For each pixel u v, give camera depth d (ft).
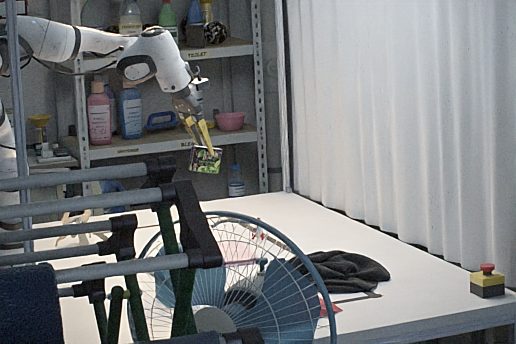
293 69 16.289
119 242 6.758
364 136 14.819
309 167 16.189
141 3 20.346
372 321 11.751
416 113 13.847
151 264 5.145
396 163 14.173
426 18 13.338
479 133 12.766
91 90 19.256
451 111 13.149
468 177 12.960
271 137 20.945
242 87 21.142
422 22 13.394
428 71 13.419
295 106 16.352
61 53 12.851
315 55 15.627
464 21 12.704
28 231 6.517
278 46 16.323
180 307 5.630
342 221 15.159
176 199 5.435
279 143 20.982
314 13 15.533
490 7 12.247
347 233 14.649
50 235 6.549
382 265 13.038
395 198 14.474
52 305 5.009
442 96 13.186
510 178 12.341
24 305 4.980
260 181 20.029
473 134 12.837
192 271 5.497
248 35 21.031
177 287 5.596
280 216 15.503
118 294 6.686
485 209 12.870
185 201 5.397
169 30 19.408
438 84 13.214
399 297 12.376
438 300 12.233
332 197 15.764
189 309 5.665
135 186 20.804
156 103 20.698
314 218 15.346
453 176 13.252
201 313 8.664
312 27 15.679
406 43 13.790
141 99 19.698
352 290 12.564
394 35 13.916
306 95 16.033
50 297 5.000
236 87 21.107
